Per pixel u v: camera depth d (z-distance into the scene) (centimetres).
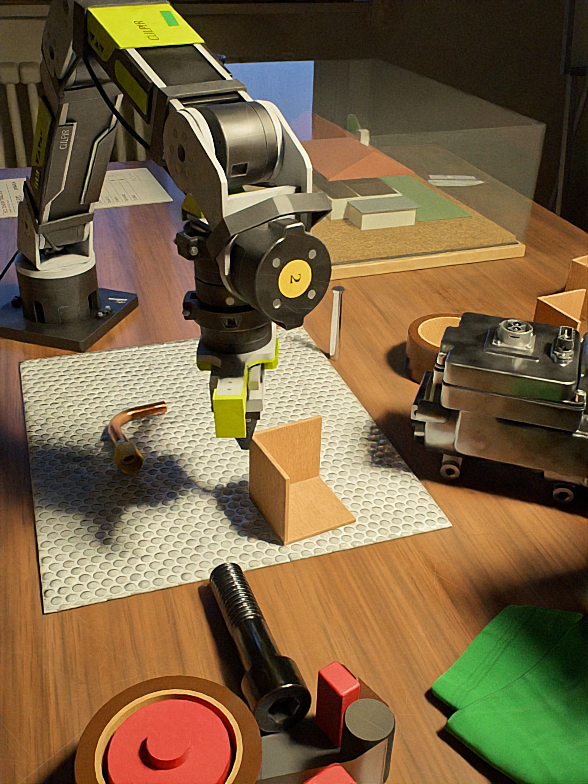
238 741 46.4
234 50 260.6
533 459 70.7
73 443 79.5
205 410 85.2
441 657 58.4
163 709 48.1
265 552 66.9
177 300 108.8
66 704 54.3
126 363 93.7
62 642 58.8
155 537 68.2
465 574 65.7
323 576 65.1
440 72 283.6
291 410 85.5
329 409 85.9
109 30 60.4
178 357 94.8
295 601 62.8
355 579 64.9
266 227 54.8
